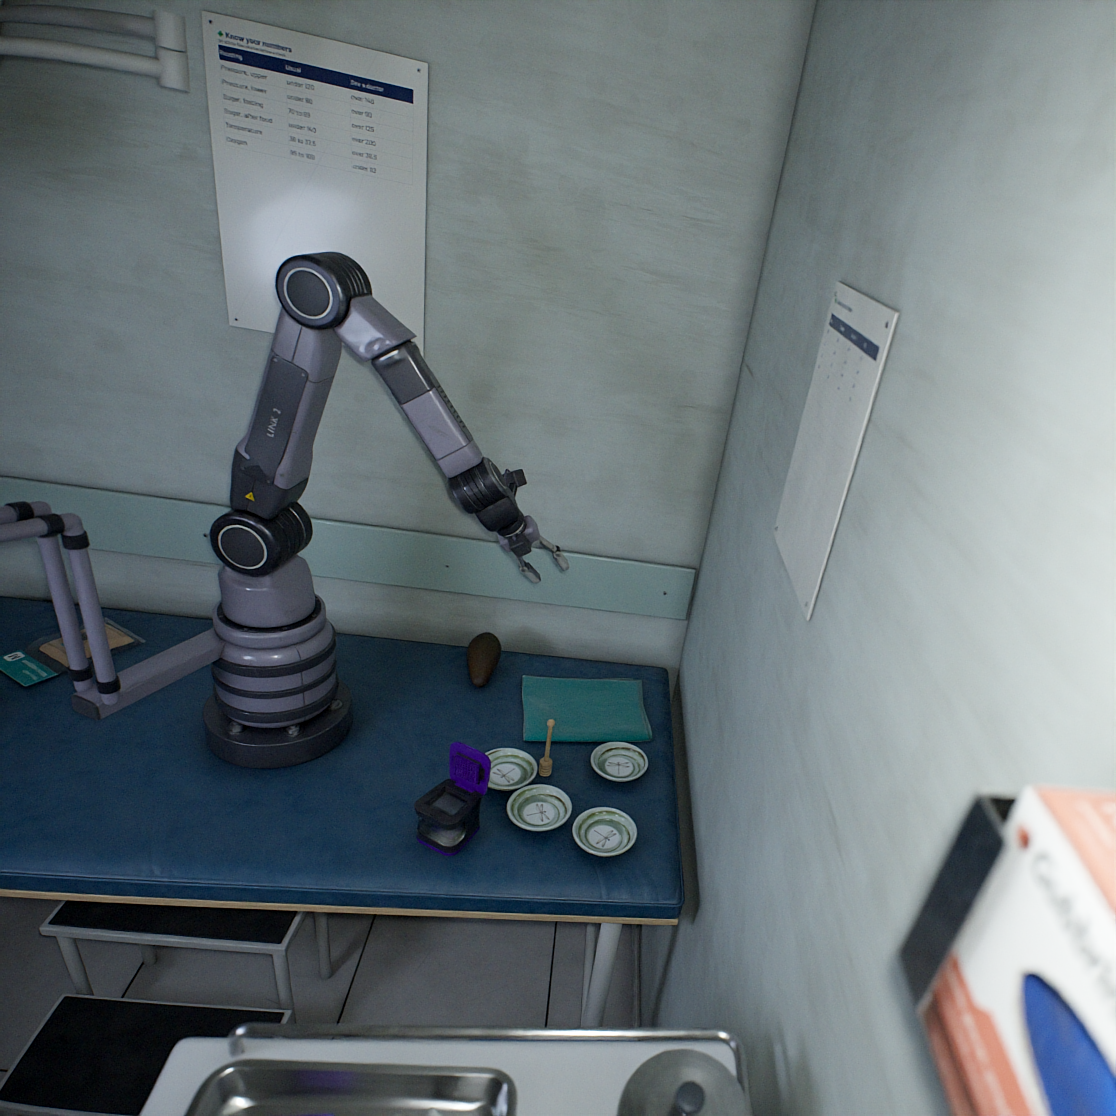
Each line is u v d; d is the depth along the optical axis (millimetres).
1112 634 326
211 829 1012
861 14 839
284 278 850
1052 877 239
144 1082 1184
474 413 1318
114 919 1233
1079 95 399
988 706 416
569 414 1339
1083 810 253
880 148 717
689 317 1283
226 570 1027
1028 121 449
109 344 1193
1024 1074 240
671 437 1383
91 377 1213
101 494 1293
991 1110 254
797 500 841
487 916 1046
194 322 1193
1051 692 363
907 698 517
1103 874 227
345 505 1370
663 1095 543
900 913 487
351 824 1069
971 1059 270
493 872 1049
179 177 1096
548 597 1498
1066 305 389
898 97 684
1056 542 373
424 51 1059
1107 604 331
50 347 1184
